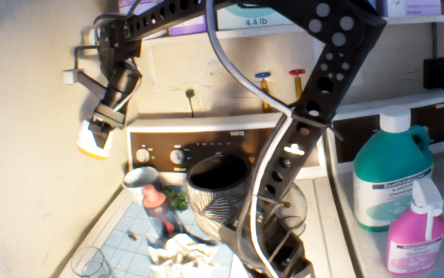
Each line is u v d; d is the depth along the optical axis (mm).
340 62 211
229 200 412
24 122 266
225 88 888
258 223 297
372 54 962
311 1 183
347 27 174
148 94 837
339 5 176
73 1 489
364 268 371
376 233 465
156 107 849
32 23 323
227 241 301
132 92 372
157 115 854
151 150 648
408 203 460
